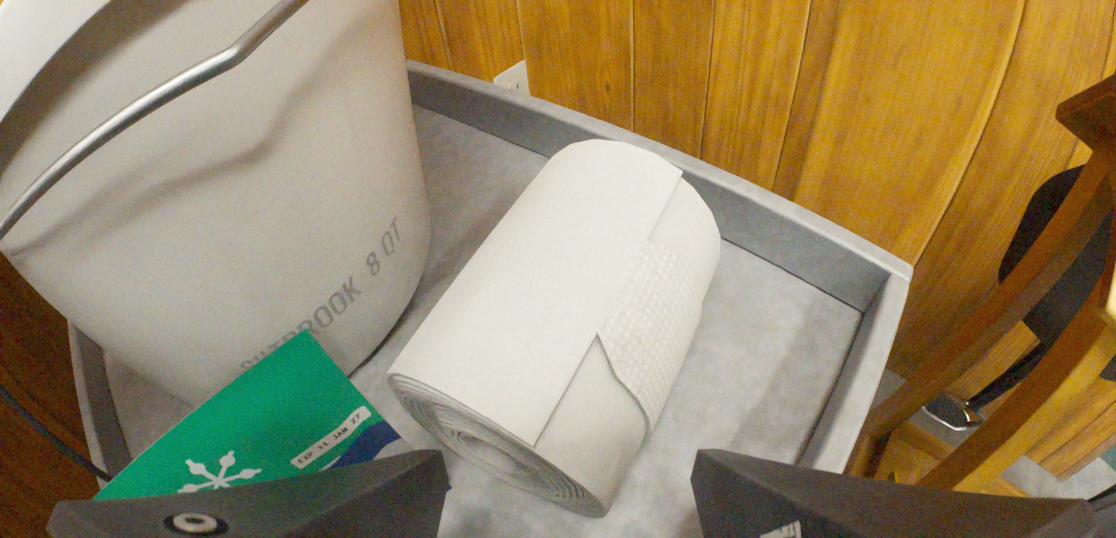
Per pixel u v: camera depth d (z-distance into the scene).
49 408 0.284
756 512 0.072
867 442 0.624
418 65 0.328
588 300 0.143
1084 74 0.285
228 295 0.137
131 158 0.084
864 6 0.138
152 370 0.146
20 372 0.236
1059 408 0.180
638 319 0.148
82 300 0.100
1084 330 0.165
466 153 0.313
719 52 0.677
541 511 0.179
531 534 0.173
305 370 0.100
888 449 0.565
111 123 0.054
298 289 0.161
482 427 0.136
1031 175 0.438
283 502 0.052
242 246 0.131
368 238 0.186
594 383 0.136
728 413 0.198
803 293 0.231
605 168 0.173
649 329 0.150
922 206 0.175
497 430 0.123
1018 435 0.210
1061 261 0.239
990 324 0.341
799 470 0.078
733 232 0.245
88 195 0.078
